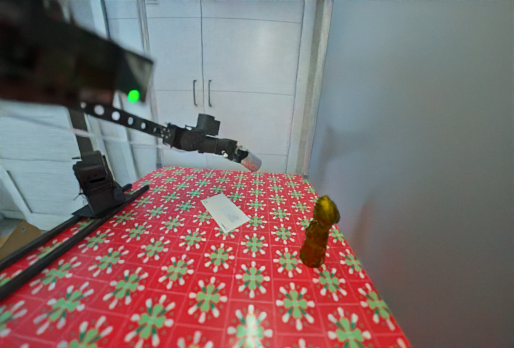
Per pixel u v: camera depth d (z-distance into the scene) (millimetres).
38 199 1089
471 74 175
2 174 993
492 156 155
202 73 877
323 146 673
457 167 189
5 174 993
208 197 638
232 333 240
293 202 638
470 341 158
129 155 1035
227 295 297
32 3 75
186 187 701
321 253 343
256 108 950
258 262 374
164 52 833
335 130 566
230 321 256
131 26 781
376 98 354
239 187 735
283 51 835
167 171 852
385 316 265
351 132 460
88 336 216
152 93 757
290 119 972
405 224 262
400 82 286
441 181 209
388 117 317
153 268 335
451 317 179
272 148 1040
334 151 568
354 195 428
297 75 892
